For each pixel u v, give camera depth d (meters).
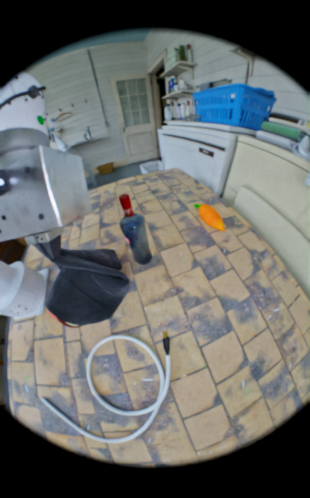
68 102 1.291
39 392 0.105
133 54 0.875
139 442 0.068
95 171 2.692
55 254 0.139
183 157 0.647
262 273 0.210
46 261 0.296
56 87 0.971
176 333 0.175
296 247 0.228
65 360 0.152
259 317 0.164
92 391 0.118
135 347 0.167
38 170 0.066
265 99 0.248
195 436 0.068
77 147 2.086
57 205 0.084
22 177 0.067
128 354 0.161
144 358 0.156
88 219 0.379
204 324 0.177
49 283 0.252
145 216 0.350
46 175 0.069
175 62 0.609
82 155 2.273
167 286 0.226
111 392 0.122
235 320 0.171
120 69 1.081
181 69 0.678
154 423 0.089
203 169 0.532
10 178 0.065
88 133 1.783
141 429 0.081
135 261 0.266
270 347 0.128
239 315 0.174
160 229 0.313
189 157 0.592
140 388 0.126
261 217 0.325
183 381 0.128
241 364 0.126
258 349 0.133
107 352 0.163
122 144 2.404
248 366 0.121
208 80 0.617
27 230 0.092
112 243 0.303
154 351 0.161
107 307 0.193
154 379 0.134
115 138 2.239
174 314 0.195
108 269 0.181
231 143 0.334
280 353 0.117
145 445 0.064
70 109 1.413
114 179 2.274
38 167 0.064
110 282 0.180
